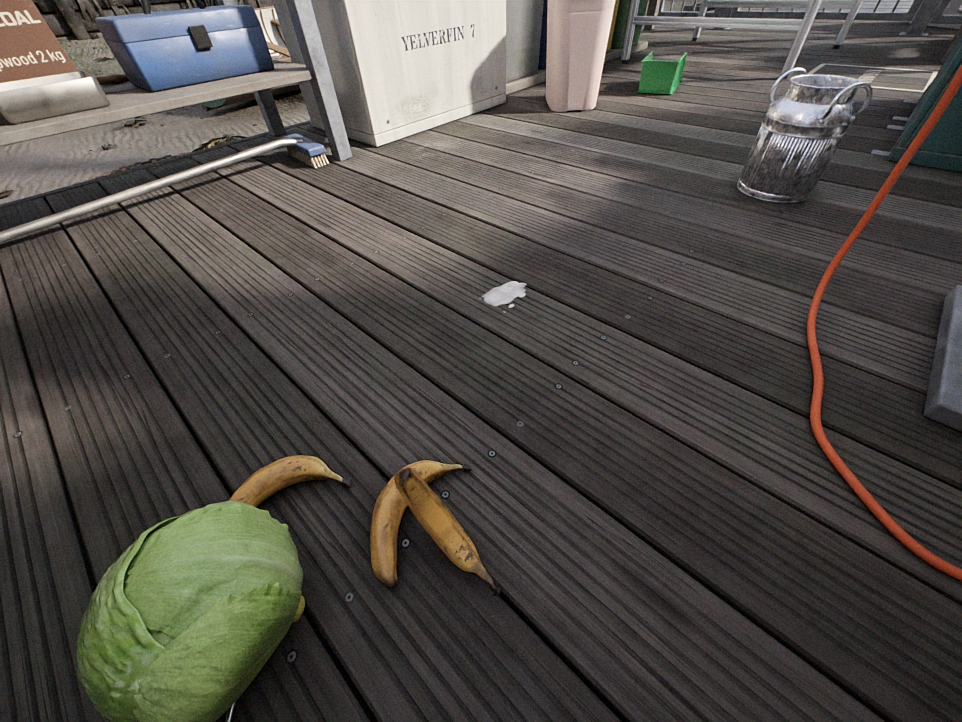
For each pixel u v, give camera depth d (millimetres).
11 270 918
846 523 432
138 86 1086
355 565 425
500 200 1060
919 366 582
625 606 386
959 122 998
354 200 1108
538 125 1528
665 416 542
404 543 439
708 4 2607
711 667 350
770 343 632
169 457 533
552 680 350
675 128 1420
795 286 734
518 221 969
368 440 537
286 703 347
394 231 965
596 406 560
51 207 1265
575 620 380
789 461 486
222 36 1081
